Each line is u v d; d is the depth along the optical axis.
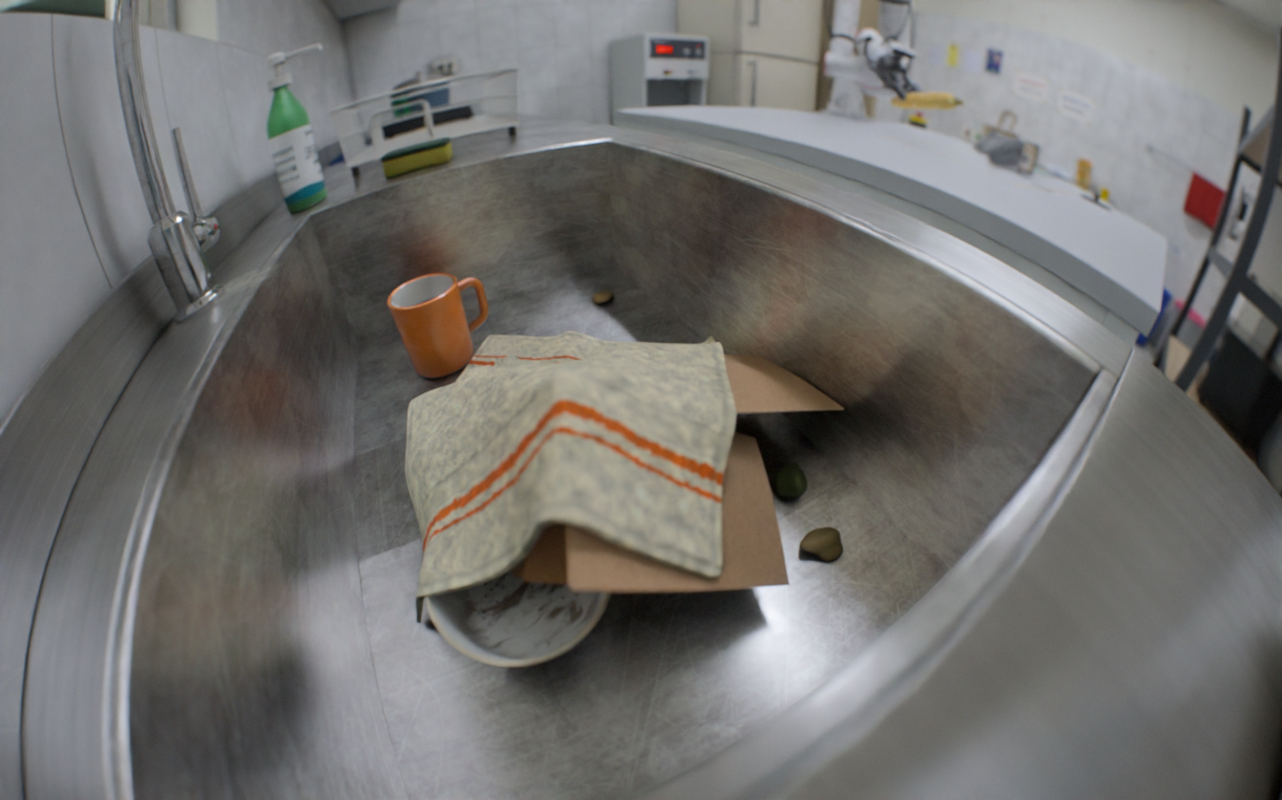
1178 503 0.088
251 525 0.164
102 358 0.127
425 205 0.473
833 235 0.285
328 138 0.943
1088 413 0.126
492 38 1.600
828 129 0.854
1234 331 0.462
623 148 0.503
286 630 0.157
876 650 0.076
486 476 0.246
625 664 0.251
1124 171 1.621
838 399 0.342
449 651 0.251
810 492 0.350
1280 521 0.061
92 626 0.051
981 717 0.060
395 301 0.433
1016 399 0.200
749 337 0.424
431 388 0.455
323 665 0.175
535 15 1.610
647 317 0.552
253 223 0.403
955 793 0.050
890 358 0.280
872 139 0.798
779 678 0.241
